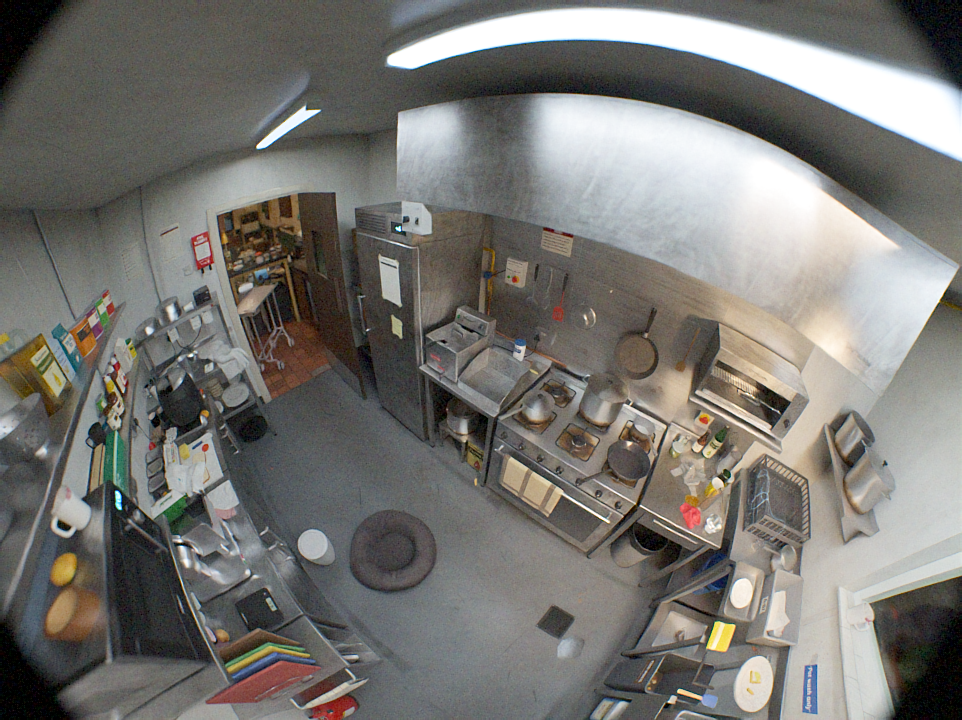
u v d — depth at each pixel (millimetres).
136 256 1066
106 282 800
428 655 1141
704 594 1191
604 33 248
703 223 585
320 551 1417
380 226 1663
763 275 517
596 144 671
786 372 900
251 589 696
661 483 1327
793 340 949
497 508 2097
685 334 1409
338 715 486
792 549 697
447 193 1096
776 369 912
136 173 560
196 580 545
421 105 1269
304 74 524
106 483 244
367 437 2548
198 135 652
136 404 1055
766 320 1045
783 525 777
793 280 452
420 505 2067
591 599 1482
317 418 2651
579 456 1512
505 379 1944
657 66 388
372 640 1167
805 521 807
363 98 996
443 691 919
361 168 2481
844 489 463
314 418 2646
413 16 314
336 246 2007
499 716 761
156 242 1203
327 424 2609
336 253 2034
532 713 770
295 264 3414
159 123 301
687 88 437
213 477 1065
